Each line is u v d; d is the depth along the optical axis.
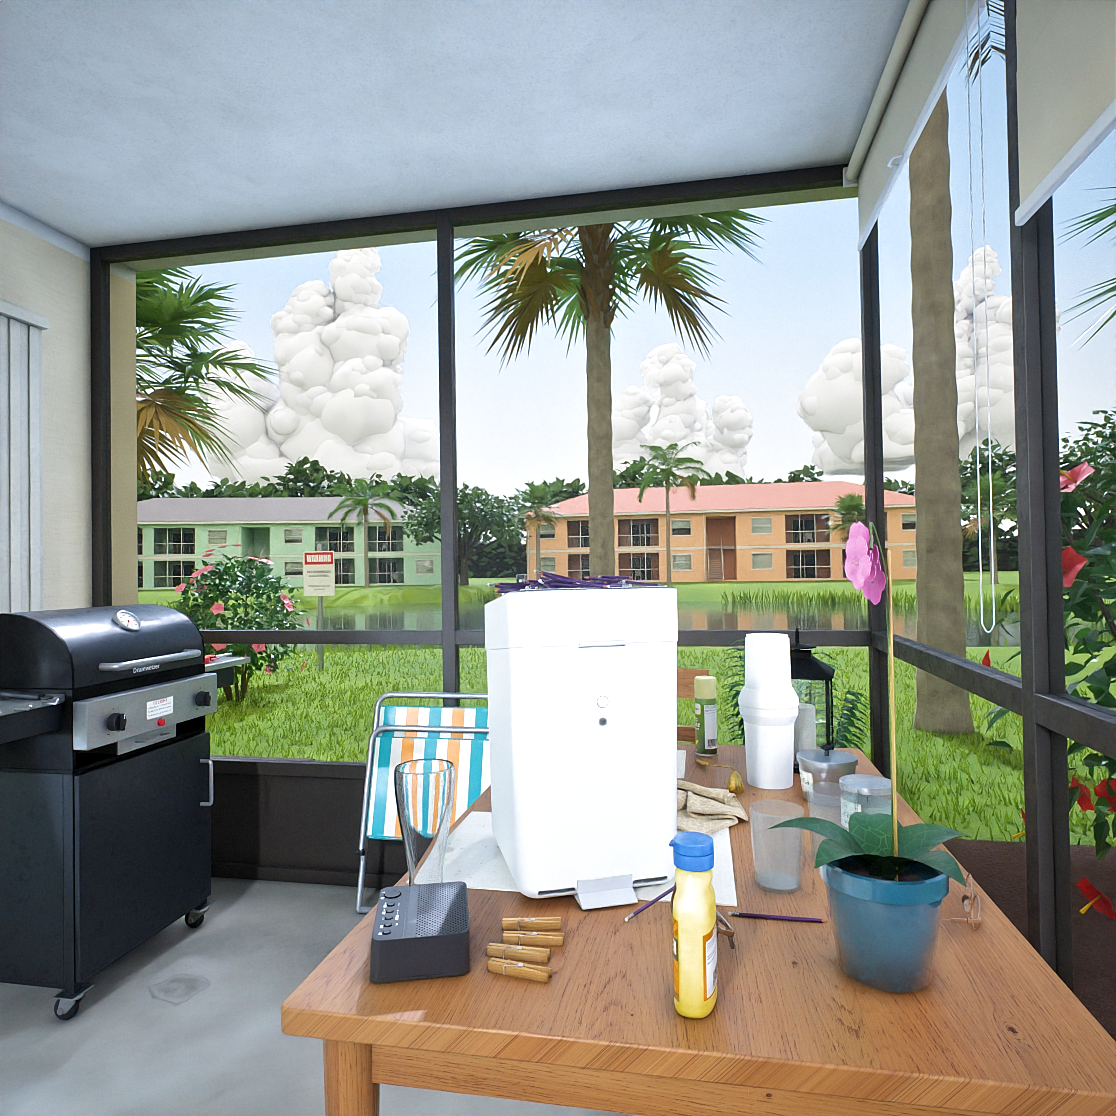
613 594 0.995
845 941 0.791
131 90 2.046
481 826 1.276
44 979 1.974
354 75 1.999
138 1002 2.046
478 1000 0.767
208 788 2.477
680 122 2.234
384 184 2.565
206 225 2.847
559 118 2.204
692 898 0.734
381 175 2.507
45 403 2.805
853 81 2.056
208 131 2.242
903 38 1.780
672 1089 0.729
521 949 0.848
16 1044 1.871
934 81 1.650
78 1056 1.821
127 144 2.303
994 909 0.949
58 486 2.855
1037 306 1.263
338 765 2.792
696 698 1.751
